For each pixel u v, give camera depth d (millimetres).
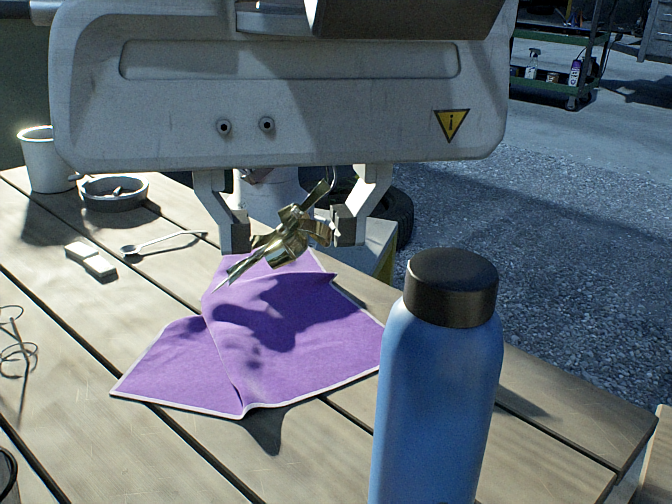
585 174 3402
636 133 4158
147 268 827
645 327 2080
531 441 569
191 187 2428
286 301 753
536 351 1927
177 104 249
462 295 337
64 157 248
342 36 133
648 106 4854
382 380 386
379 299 778
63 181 1035
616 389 1790
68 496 495
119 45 234
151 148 254
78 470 519
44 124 1900
